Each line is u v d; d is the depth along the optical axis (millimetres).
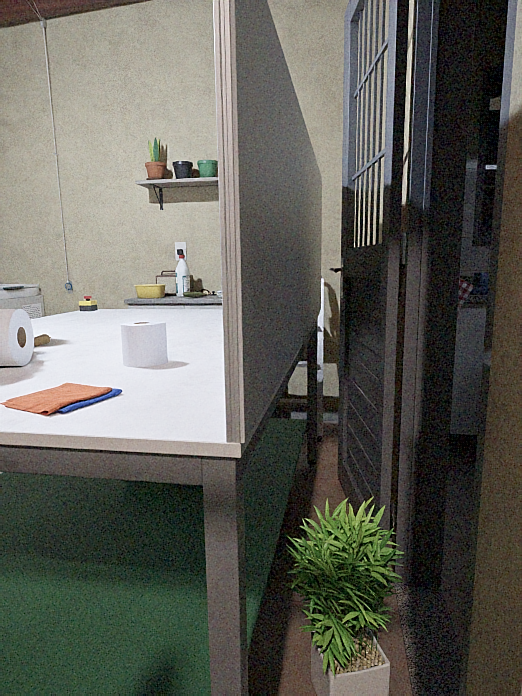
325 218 3025
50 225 3322
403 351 1466
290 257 1115
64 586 1255
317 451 2734
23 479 1889
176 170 2971
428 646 1340
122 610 1164
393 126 1352
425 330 1441
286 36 2869
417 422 1484
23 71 3156
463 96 1311
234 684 729
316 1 2809
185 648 1046
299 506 2120
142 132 3107
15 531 1519
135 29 2997
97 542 1452
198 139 3059
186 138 3070
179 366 1135
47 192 3282
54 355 1299
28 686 957
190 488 1793
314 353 2440
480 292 2562
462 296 1924
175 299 2865
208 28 2929
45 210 3308
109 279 3327
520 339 525
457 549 1787
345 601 1038
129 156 3148
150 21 2974
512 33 564
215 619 714
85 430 703
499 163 603
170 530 1511
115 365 1157
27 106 3194
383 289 1477
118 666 1002
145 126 3097
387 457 1535
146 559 1364
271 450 2144
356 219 1954
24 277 3425
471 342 2504
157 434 682
